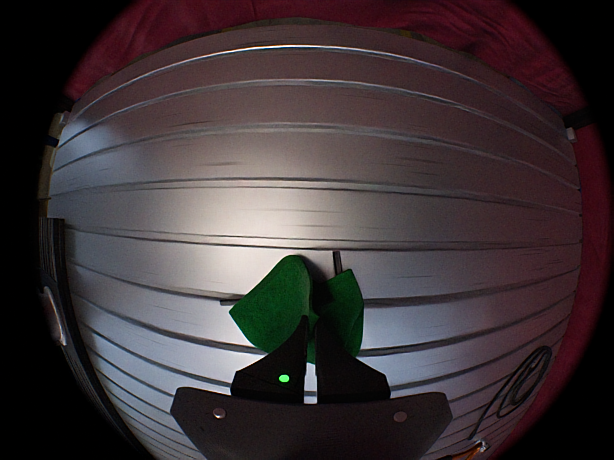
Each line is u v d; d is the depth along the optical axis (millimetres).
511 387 235
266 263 227
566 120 246
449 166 238
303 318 158
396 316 231
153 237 233
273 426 65
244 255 226
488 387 237
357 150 233
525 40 132
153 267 220
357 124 234
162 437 205
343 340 197
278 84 241
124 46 172
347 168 232
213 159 226
